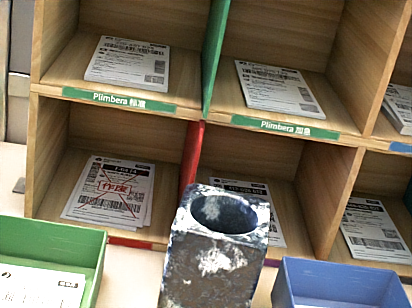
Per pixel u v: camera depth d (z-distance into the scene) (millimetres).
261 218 461
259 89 549
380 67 483
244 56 643
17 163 651
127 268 523
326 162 593
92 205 582
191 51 629
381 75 478
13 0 622
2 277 469
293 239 599
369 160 707
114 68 520
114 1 611
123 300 484
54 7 483
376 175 717
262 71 603
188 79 545
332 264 510
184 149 666
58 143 621
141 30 627
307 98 553
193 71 569
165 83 509
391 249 613
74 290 473
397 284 504
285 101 533
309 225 617
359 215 668
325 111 538
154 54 579
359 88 527
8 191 597
